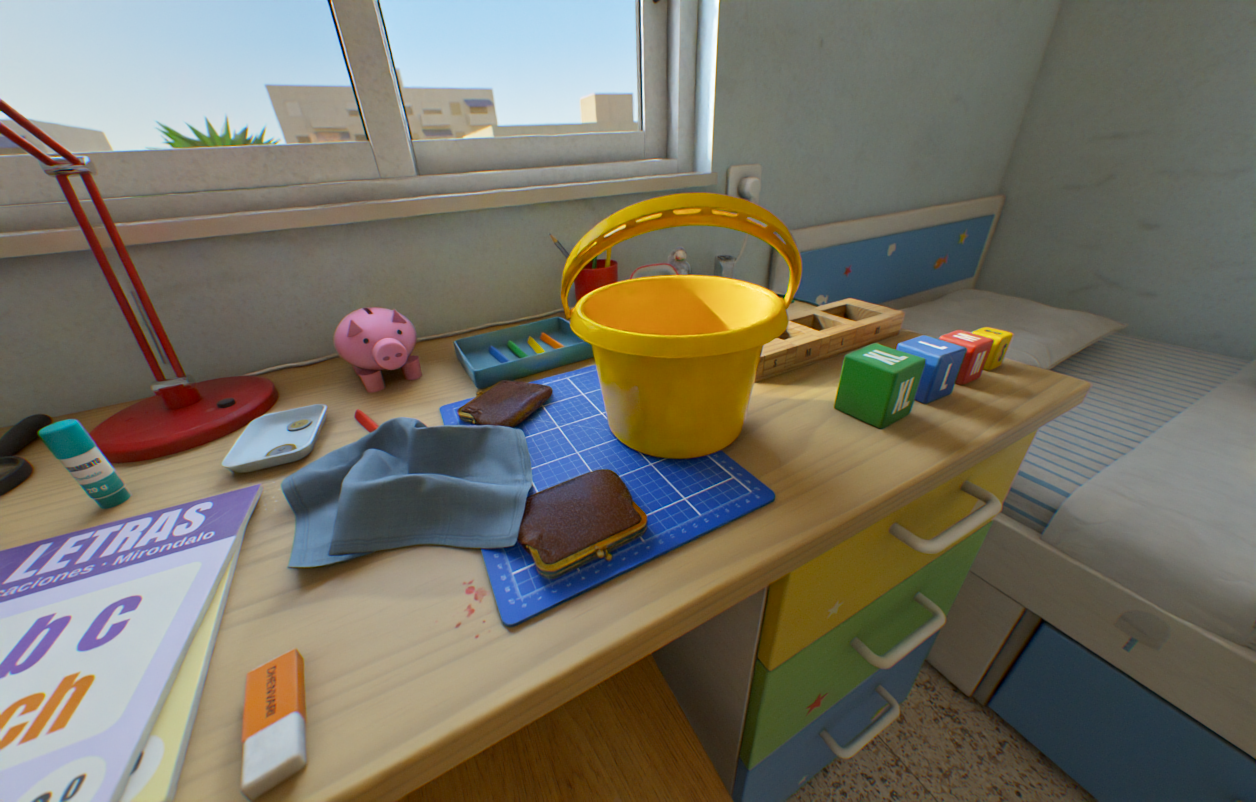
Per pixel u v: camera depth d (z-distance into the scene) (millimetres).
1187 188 992
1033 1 1042
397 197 660
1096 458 696
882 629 537
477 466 383
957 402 442
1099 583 603
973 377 474
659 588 273
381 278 645
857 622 481
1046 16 1084
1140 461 676
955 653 824
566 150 779
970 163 1181
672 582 276
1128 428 760
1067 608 644
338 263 613
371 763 201
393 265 645
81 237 477
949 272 1287
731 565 285
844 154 962
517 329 653
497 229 692
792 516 319
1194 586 531
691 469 369
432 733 210
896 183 1077
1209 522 563
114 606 271
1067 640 655
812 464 370
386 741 208
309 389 561
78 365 532
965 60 1017
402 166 652
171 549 311
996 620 740
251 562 311
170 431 450
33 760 200
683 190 815
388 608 272
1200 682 539
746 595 288
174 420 467
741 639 446
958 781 727
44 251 469
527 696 223
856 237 1047
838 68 864
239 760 205
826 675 507
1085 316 1024
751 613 415
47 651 247
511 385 497
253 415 496
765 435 411
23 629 261
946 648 838
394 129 630
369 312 553
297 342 628
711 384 332
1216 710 533
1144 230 1065
